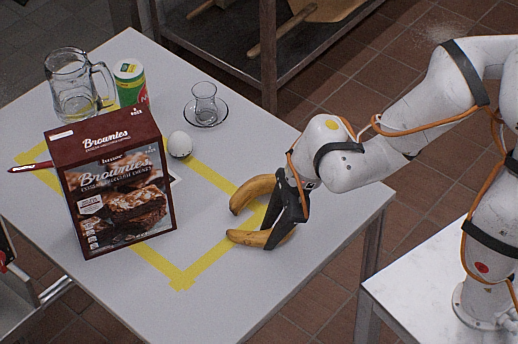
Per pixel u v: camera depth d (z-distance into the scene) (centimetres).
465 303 162.9
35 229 175.3
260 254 169.6
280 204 166.0
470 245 138.8
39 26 364.8
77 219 159.9
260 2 272.4
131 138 152.7
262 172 184.1
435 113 126.5
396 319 164.7
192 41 316.3
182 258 169.5
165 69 207.2
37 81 341.2
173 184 182.5
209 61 313.9
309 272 166.4
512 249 132.6
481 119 320.4
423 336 161.9
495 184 133.7
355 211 176.3
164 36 324.3
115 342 260.8
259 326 160.8
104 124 155.3
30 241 174.3
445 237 177.4
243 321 159.4
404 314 165.3
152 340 157.2
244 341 161.7
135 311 161.5
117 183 157.4
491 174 133.6
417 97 128.4
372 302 170.1
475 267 140.0
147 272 167.4
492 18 360.2
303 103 328.7
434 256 174.2
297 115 324.4
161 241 172.4
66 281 250.2
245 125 193.8
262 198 179.2
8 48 355.3
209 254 169.9
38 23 366.0
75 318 267.1
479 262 139.3
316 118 149.0
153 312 161.3
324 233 172.7
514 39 127.3
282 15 325.1
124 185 158.5
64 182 151.6
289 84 336.1
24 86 339.4
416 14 363.1
